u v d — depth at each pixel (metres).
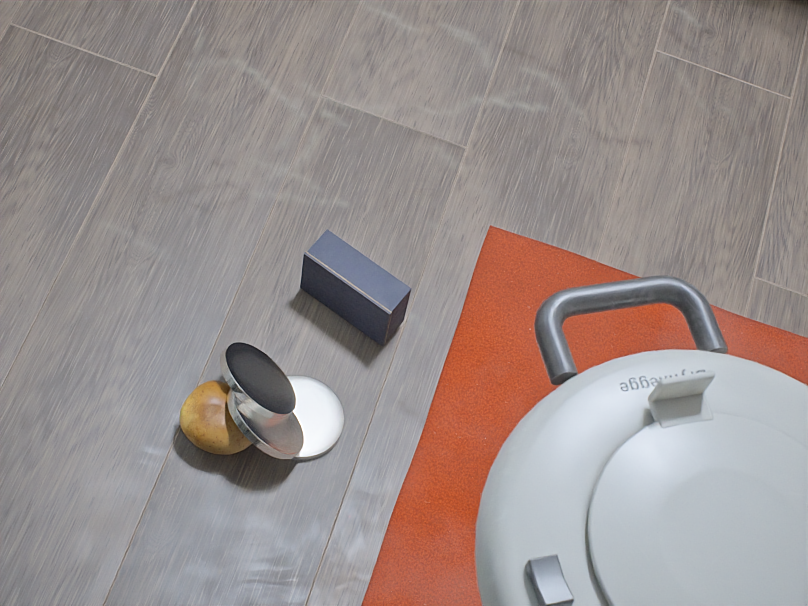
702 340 0.671
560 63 2.107
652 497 0.608
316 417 1.773
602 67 2.117
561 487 0.612
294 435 1.730
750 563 0.600
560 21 2.144
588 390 0.637
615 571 0.591
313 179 1.944
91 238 1.847
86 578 1.646
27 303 1.790
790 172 2.086
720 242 2.008
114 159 1.906
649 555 0.595
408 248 1.919
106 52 1.982
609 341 1.898
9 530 1.656
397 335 1.856
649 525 0.601
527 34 2.122
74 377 1.756
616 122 2.074
